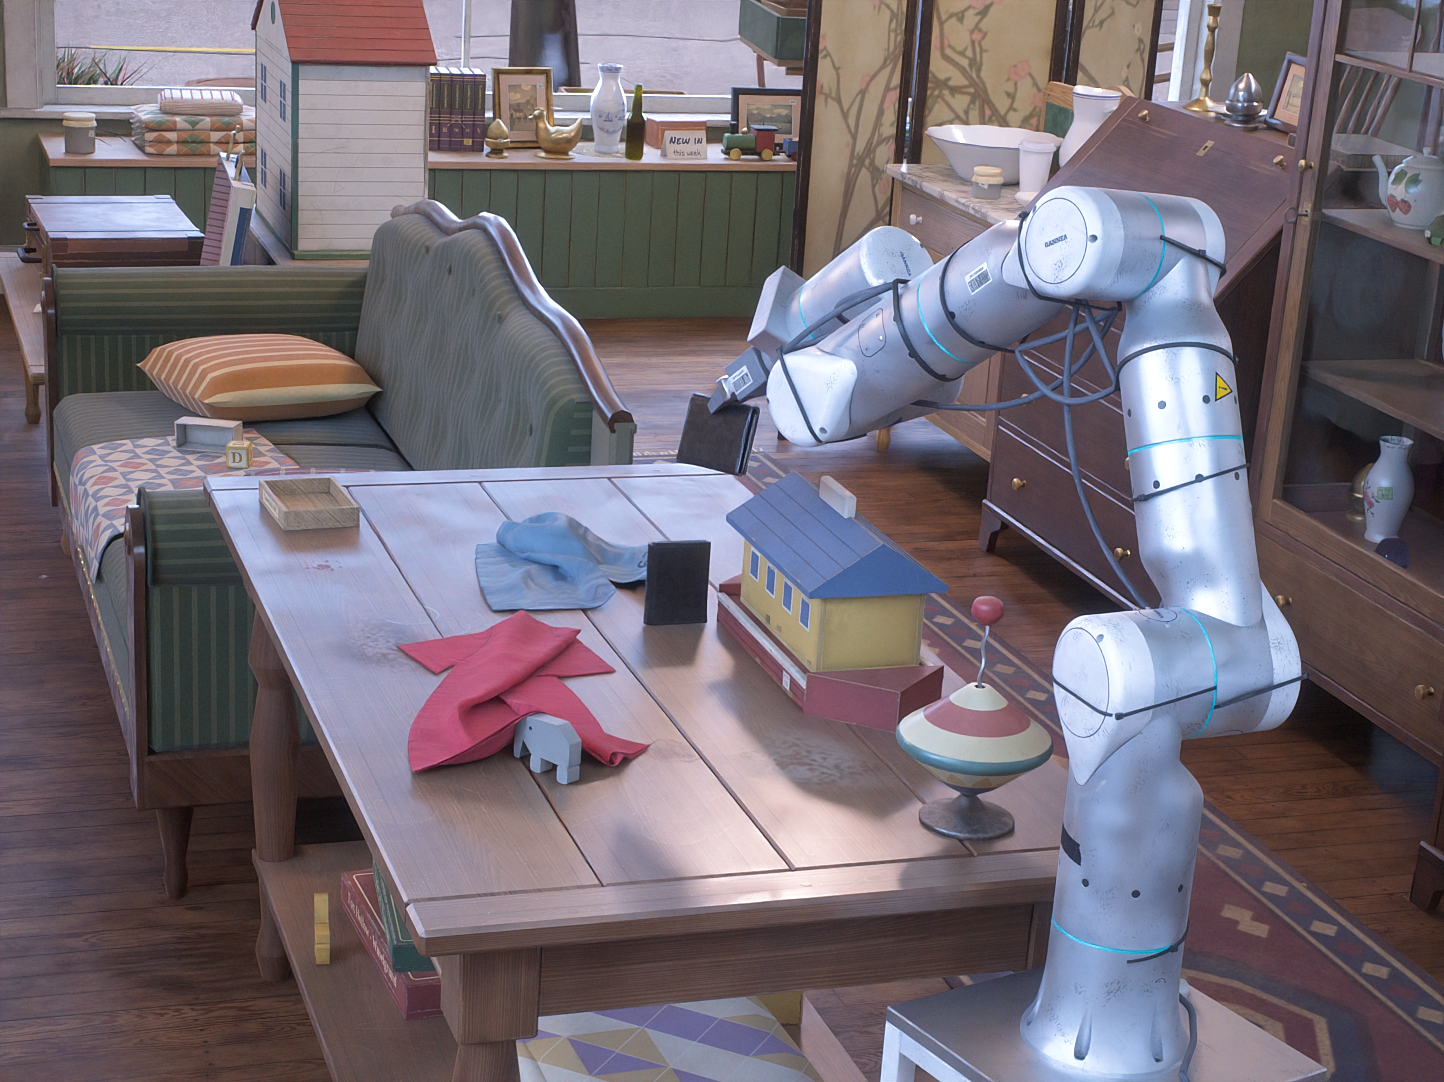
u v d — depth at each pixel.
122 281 5.334
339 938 3.593
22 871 4.196
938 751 2.593
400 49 5.763
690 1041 3.123
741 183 8.274
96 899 4.116
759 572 3.130
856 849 2.602
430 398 4.833
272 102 5.988
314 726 2.877
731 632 3.181
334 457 4.945
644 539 3.539
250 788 4.048
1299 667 2.314
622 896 2.466
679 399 7.359
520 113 8.229
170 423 5.100
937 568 6.012
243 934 4.031
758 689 3.016
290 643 3.068
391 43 5.770
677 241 8.275
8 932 3.989
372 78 5.758
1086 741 2.295
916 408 2.674
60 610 5.382
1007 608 5.766
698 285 8.356
